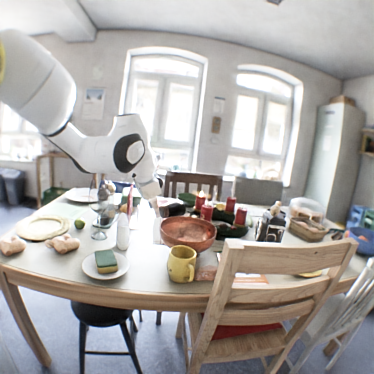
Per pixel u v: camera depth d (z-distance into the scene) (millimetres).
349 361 702
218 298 452
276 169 3145
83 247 665
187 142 2979
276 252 417
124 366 790
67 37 2128
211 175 1432
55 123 297
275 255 419
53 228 742
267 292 459
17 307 536
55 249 613
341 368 673
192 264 551
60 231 718
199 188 1448
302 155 2959
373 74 2011
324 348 878
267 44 2338
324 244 431
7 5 1201
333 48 1879
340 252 446
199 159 2839
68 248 608
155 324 1127
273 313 494
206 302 524
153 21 2132
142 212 1074
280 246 417
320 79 2705
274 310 504
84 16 1830
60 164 2679
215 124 2734
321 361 781
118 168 450
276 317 500
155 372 785
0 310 845
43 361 619
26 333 565
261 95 2906
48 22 1640
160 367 821
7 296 517
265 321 500
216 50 2517
